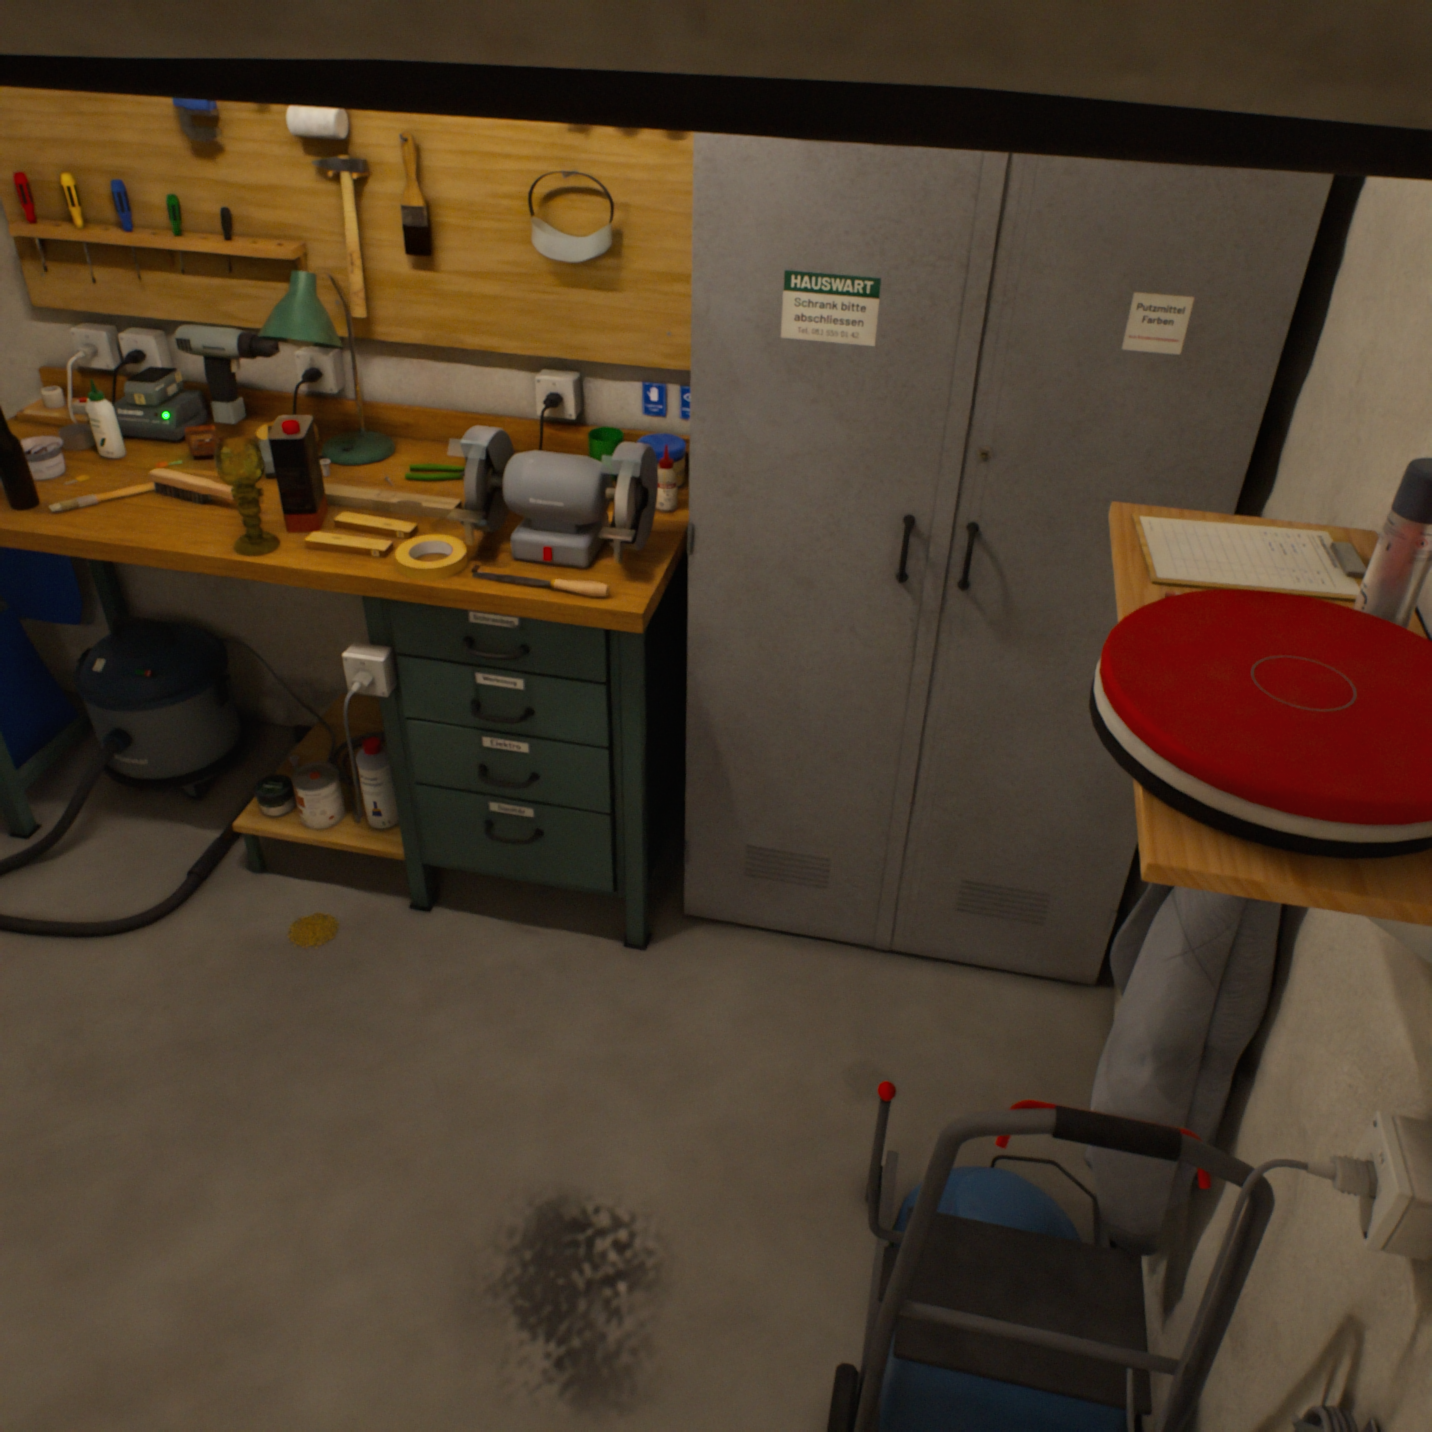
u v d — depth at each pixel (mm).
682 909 2799
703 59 104
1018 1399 1578
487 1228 2152
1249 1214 1216
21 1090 2366
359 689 2382
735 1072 2434
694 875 2695
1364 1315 1182
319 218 2477
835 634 2271
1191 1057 1614
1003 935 2598
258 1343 1982
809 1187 2230
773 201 1864
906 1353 1574
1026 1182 2031
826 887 2629
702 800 2568
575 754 2401
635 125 156
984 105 146
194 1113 2332
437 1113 2342
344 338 2659
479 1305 2040
